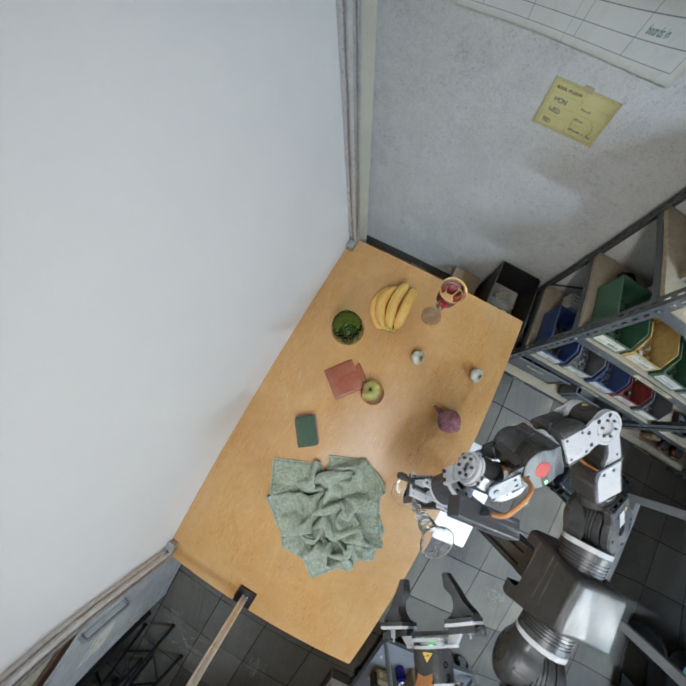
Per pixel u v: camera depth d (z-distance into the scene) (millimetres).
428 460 749
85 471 307
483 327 839
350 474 725
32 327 186
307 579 675
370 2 482
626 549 1316
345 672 1205
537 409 1553
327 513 664
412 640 296
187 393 473
